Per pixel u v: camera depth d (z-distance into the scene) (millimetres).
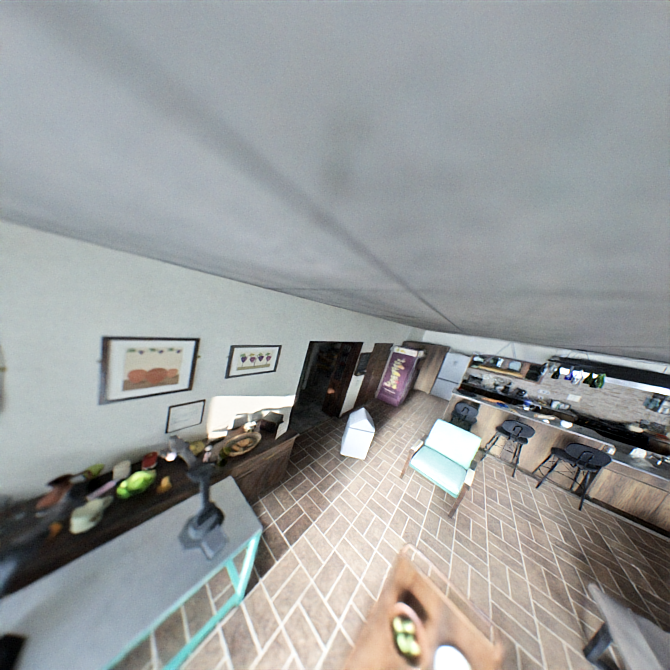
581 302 553
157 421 1340
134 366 1143
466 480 1945
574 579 1586
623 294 440
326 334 2467
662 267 302
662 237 236
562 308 655
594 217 221
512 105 132
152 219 456
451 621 865
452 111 141
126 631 676
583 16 93
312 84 139
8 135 246
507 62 112
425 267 476
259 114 167
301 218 335
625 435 3648
